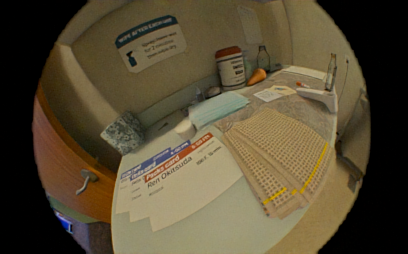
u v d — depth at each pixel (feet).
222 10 0.865
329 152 0.192
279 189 0.254
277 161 0.315
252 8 0.917
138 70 0.943
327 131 0.302
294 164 0.268
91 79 0.652
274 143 0.380
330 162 0.166
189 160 0.589
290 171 0.260
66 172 0.375
